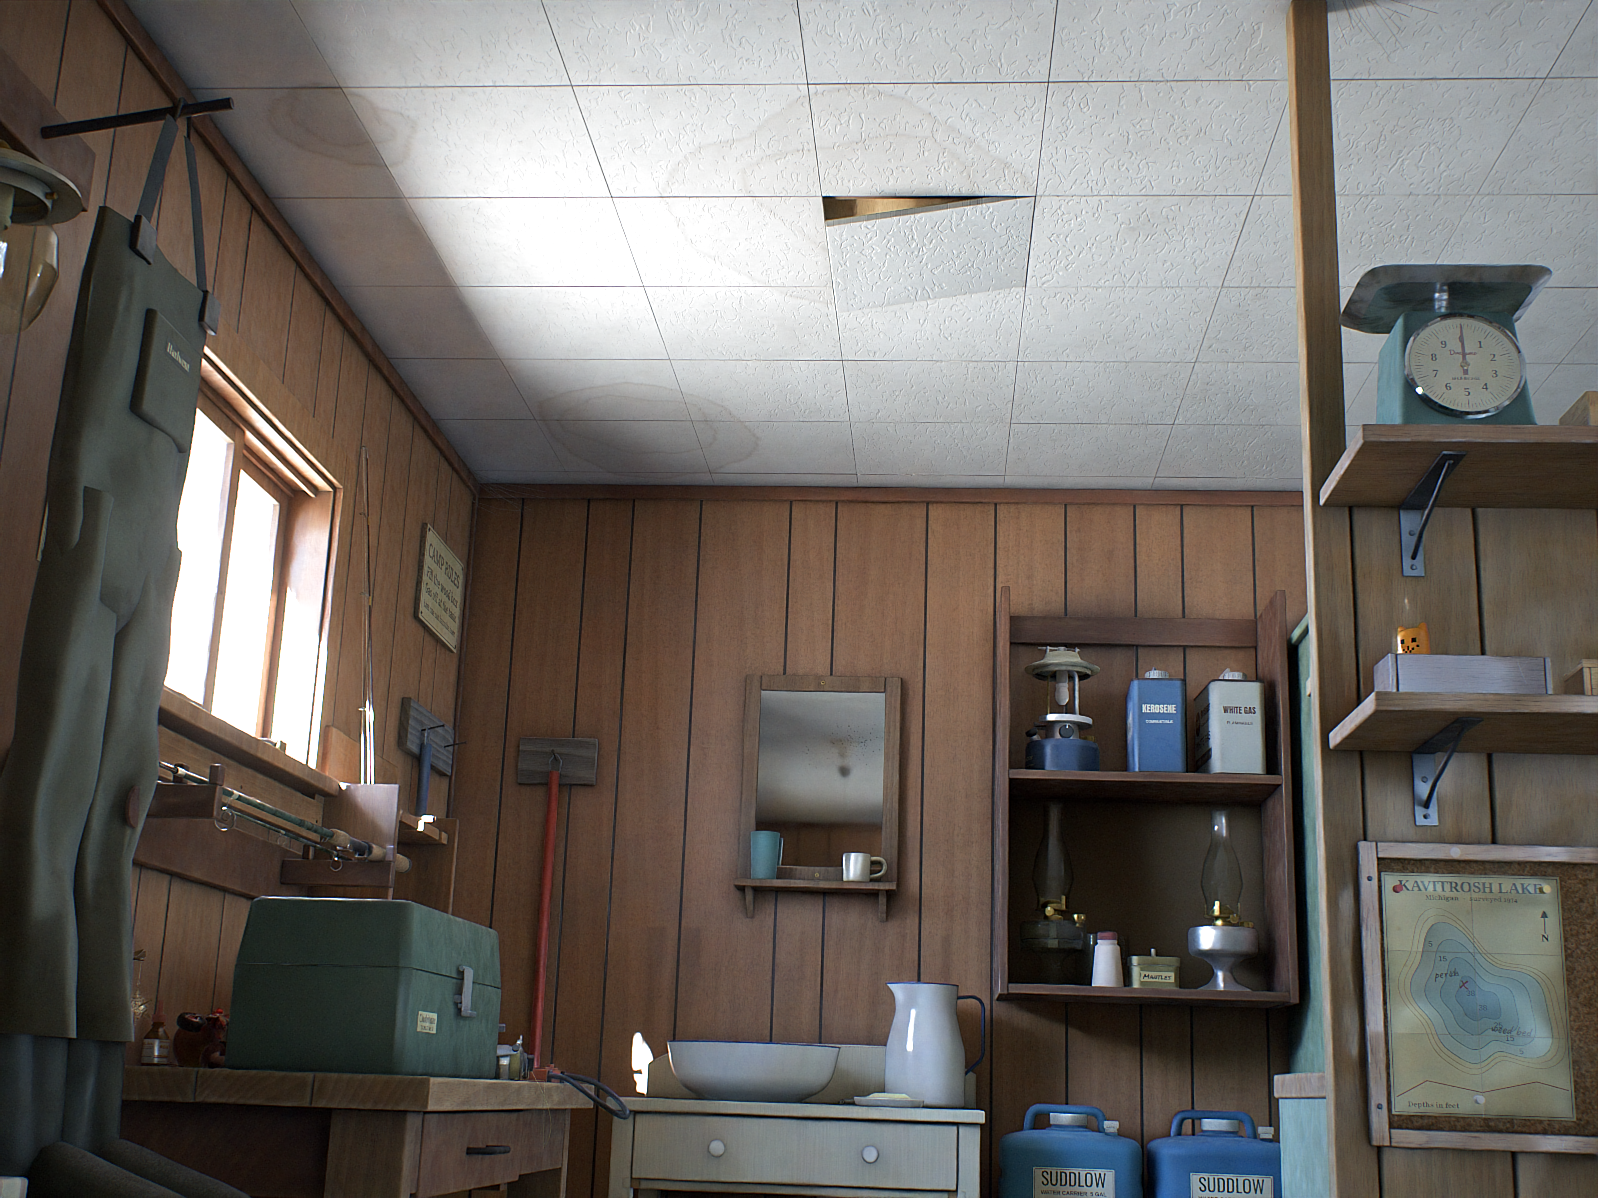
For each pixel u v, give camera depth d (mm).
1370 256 2948
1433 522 2088
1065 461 3934
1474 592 2064
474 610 4144
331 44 2452
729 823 3977
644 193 2829
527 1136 2616
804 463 4008
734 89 2527
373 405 3458
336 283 3188
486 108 2599
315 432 3098
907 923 3894
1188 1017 3802
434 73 2514
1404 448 1909
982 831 3932
